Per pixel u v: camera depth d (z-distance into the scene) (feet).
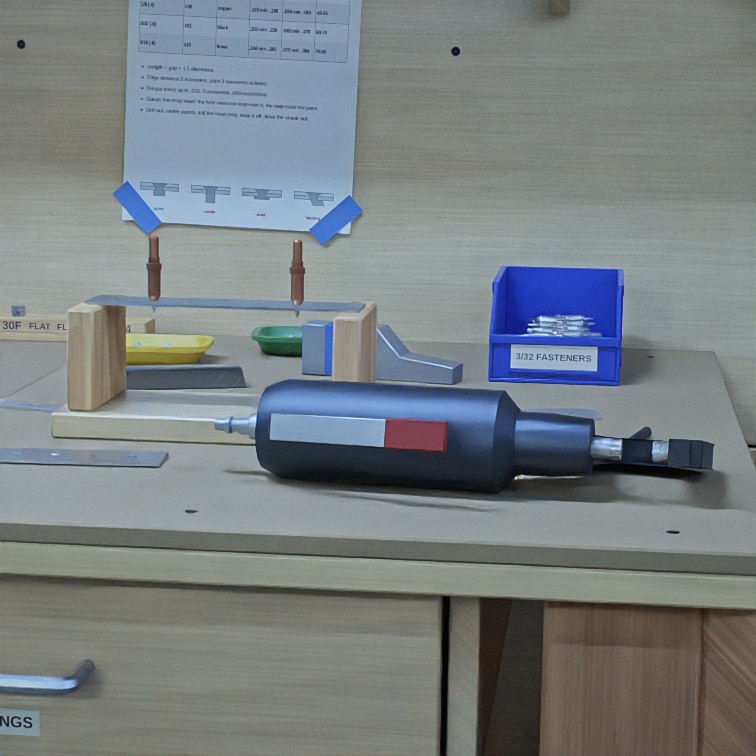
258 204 5.834
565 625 3.533
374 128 5.761
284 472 3.818
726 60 5.606
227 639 3.616
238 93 5.787
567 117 5.688
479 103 5.712
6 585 3.652
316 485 3.818
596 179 5.707
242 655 3.618
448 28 5.687
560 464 3.691
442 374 5.034
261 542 3.441
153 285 4.317
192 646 3.627
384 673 3.590
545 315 5.660
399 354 5.075
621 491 3.807
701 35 5.603
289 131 5.787
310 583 3.442
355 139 5.774
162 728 3.660
